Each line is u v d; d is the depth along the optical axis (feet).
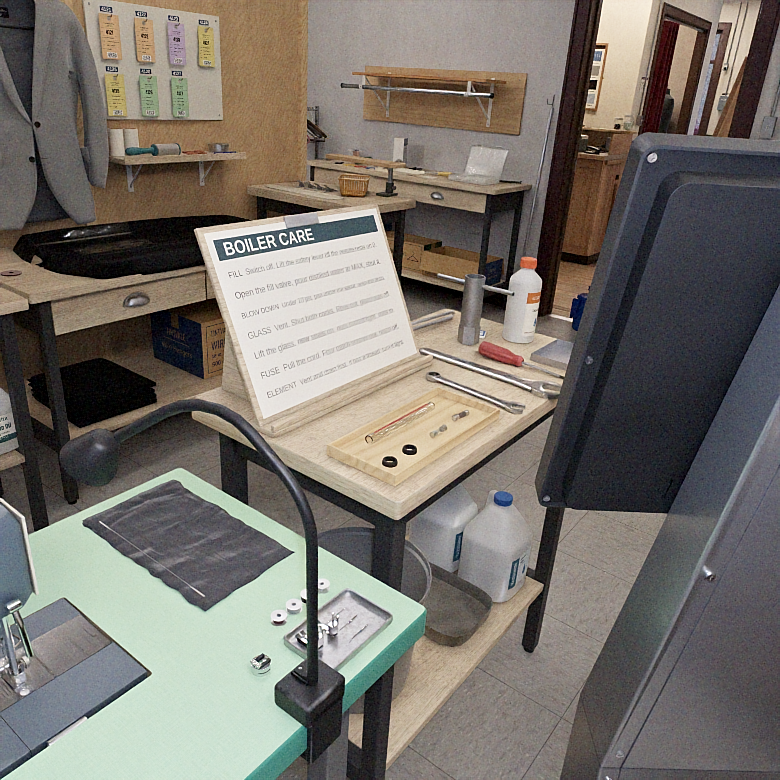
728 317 1.492
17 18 7.270
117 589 2.861
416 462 3.222
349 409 3.833
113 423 7.747
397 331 4.417
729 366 1.578
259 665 2.473
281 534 3.276
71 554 3.048
